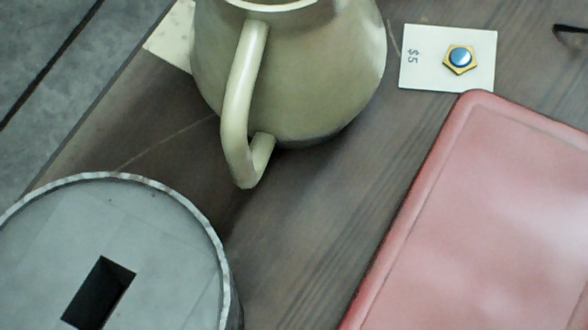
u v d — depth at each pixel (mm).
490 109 777
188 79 869
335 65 728
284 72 718
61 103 1680
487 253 744
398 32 875
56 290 721
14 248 732
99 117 862
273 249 822
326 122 772
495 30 872
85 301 743
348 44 723
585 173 759
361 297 737
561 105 849
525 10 876
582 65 859
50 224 736
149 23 1717
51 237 733
